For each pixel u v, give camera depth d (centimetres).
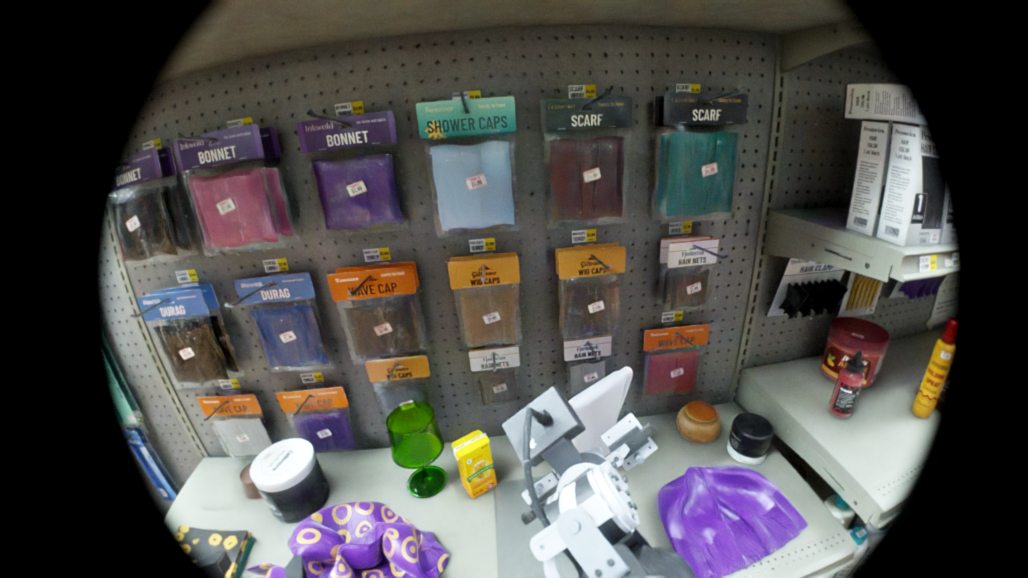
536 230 63.8
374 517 58.7
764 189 65.3
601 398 54.5
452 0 39.6
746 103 53.8
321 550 48.2
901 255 41.6
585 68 55.2
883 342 64.2
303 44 48.0
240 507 62.0
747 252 69.9
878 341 64.6
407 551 49.6
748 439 64.5
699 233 67.3
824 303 68.1
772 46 56.2
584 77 55.7
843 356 68.9
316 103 52.6
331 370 69.3
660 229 66.2
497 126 50.5
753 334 77.3
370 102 53.6
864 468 51.3
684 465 68.0
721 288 72.1
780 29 52.1
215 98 50.1
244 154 47.2
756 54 56.6
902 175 41.9
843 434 58.7
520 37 52.6
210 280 60.3
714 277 71.0
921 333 84.2
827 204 68.0
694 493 60.5
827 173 65.6
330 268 62.2
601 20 50.7
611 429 40.8
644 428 39.2
